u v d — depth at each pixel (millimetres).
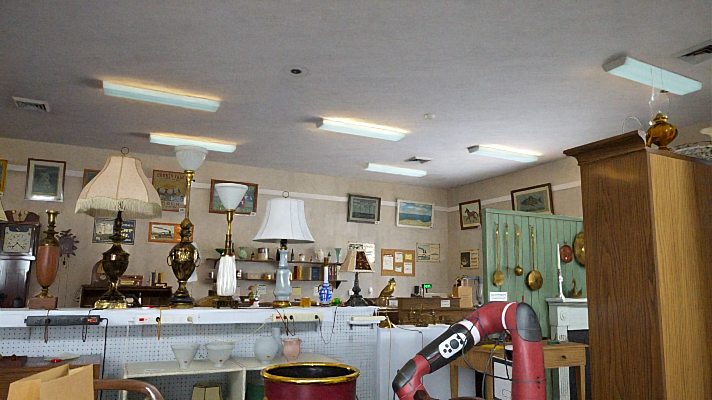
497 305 1662
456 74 4918
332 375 1687
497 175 9430
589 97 5456
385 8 3751
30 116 6342
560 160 8164
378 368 3807
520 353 1530
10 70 4933
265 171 9069
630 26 3943
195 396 2979
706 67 4648
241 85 5269
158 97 5451
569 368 4417
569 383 4394
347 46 4367
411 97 5546
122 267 3102
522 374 1518
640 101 5545
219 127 6720
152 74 5008
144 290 7447
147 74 5009
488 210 4246
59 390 796
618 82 5038
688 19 3817
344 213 9683
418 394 1320
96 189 2984
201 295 8290
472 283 9880
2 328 2802
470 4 3678
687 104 5606
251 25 4027
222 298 3328
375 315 3832
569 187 7937
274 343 3134
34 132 7039
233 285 3362
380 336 3819
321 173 9474
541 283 4363
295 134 6996
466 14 3817
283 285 3553
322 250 9376
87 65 4808
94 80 5171
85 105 5921
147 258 7987
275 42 4310
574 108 5804
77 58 4656
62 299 7382
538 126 6486
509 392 1750
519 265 4340
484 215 4257
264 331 3481
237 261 8633
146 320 2951
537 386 1505
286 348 3182
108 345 3032
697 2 3584
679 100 5491
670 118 6085
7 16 3907
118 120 6471
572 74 4869
